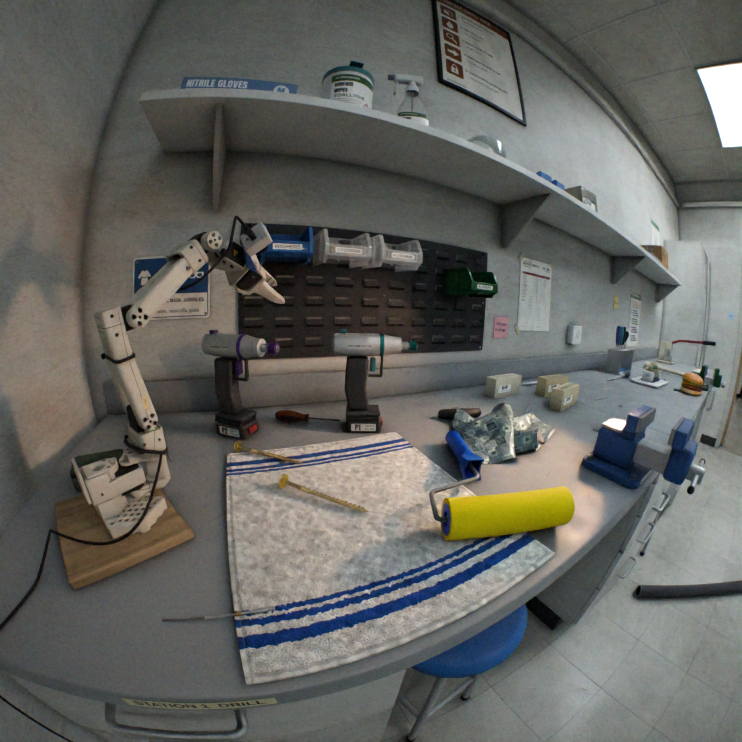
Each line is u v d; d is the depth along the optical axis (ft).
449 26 2.281
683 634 1.409
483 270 3.069
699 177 5.305
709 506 3.599
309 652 0.528
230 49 1.594
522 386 3.257
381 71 2.189
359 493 1.302
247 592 0.699
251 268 1.254
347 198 2.373
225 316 2.175
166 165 1.713
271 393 2.371
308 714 0.579
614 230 2.956
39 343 1.098
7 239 0.692
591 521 0.994
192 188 1.854
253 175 2.026
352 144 1.938
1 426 0.698
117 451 1.192
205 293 2.065
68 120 0.874
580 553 0.873
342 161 2.246
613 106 4.099
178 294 1.977
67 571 0.477
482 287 2.532
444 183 2.629
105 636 0.371
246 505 1.134
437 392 2.980
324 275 2.417
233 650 0.496
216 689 0.365
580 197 2.859
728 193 4.530
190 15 1.273
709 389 2.974
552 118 3.231
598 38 2.543
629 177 4.538
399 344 1.935
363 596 0.740
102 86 1.059
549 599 2.614
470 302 3.069
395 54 2.186
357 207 2.424
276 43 1.735
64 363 1.395
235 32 1.542
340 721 0.679
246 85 1.319
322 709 0.596
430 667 1.046
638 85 3.259
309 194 2.242
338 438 1.898
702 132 3.339
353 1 1.821
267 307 2.282
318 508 1.174
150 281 0.962
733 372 5.451
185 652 0.441
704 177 5.121
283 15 1.641
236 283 1.306
